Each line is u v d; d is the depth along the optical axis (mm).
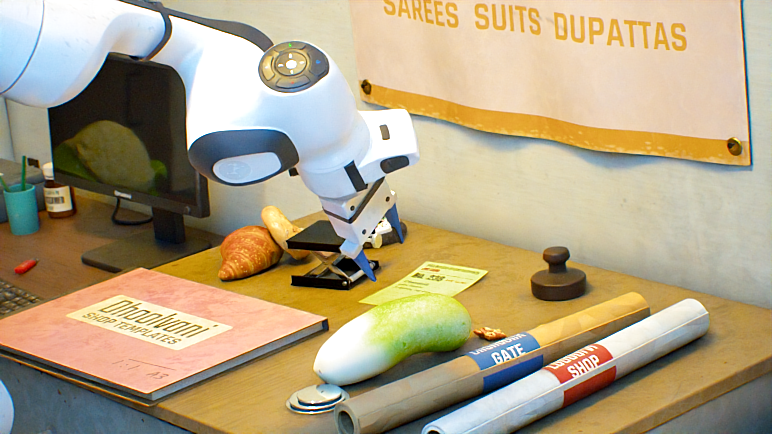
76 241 3534
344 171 2207
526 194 2909
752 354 2456
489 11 2851
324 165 2196
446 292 2770
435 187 3055
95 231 3578
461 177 3004
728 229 2638
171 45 2196
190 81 2211
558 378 2339
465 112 2936
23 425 2793
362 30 3072
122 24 2129
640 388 2394
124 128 3327
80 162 3439
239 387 2523
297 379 2529
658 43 2629
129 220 3619
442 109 2984
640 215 2750
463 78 2915
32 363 2668
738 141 2576
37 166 3915
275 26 3243
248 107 2136
